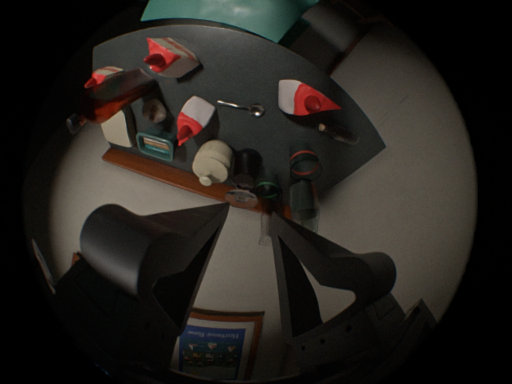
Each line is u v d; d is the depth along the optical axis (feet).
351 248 0.967
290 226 0.202
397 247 0.516
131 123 0.811
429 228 0.264
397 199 0.627
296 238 0.177
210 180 0.927
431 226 0.249
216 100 0.738
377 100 0.785
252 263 1.370
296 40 1.311
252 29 0.383
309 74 0.495
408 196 0.518
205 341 0.685
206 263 0.179
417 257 0.300
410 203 0.490
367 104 0.961
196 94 0.689
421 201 0.382
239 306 1.062
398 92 0.430
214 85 0.637
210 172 0.961
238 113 0.823
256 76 0.573
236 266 1.286
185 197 1.421
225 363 0.555
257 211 1.620
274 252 0.235
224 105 0.757
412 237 0.406
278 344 0.880
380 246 0.680
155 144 0.957
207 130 0.968
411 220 0.453
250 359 0.640
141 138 0.881
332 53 1.322
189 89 0.649
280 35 0.408
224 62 0.494
